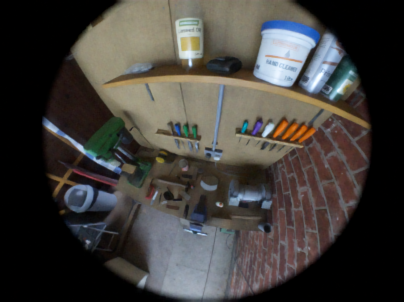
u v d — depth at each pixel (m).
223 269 0.758
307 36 0.080
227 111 0.433
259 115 0.407
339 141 0.238
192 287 0.588
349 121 0.197
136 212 1.182
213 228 1.143
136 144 0.984
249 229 0.550
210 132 0.583
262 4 0.118
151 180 0.784
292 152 0.534
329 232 0.168
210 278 0.678
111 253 0.662
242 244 0.774
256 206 0.660
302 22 0.117
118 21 0.167
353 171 0.165
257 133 0.475
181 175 0.844
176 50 0.258
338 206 0.180
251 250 0.588
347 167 0.191
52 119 0.235
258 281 0.322
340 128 0.236
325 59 0.110
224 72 0.184
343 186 0.187
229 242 1.004
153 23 0.187
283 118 0.382
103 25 0.166
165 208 0.651
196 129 0.588
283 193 0.525
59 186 0.547
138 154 0.974
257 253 0.503
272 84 0.167
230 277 0.639
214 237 1.058
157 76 0.196
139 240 0.941
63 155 0.640
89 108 0.442
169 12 0.163
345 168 0.196
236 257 0.756
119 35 0.207
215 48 0.239
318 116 0.306
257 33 0.179
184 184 0.774
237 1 0.127
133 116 0.610
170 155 0.961
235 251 0.844
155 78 0.200
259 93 0.327
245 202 0.666
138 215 1.184
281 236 0.387
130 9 0.143
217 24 0.183
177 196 0.721
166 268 0.737
